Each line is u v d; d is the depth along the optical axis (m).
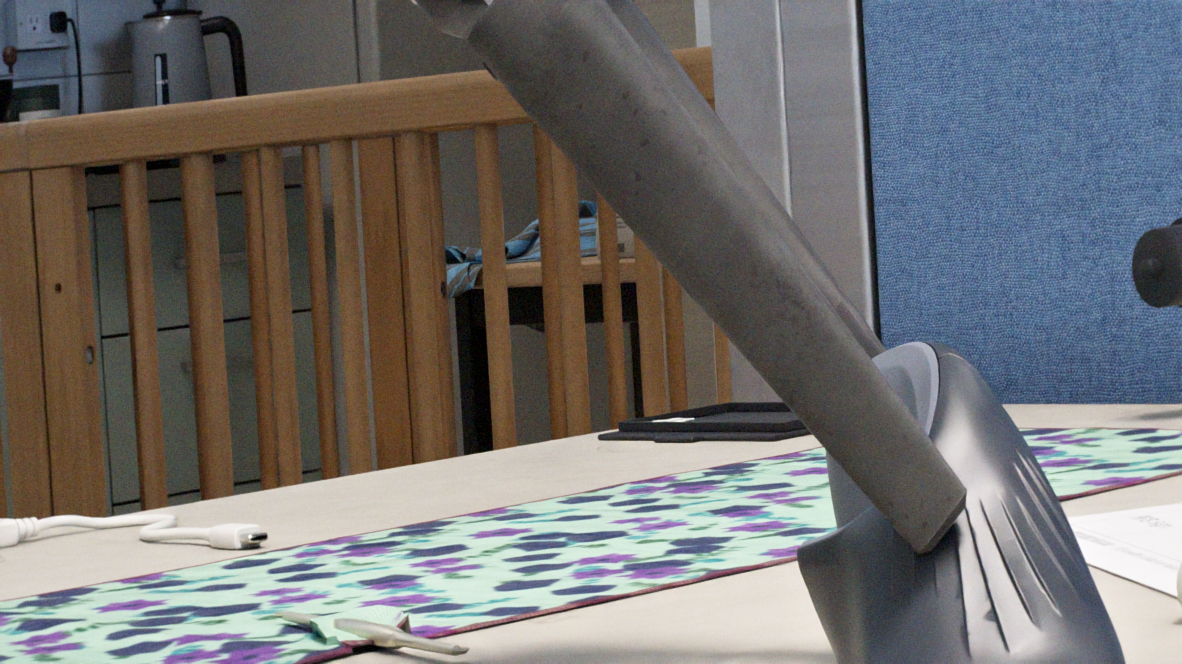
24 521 1.239
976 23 1.449
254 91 6.074
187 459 5.708
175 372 5.694
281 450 2.908
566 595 0.950
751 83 1.561
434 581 1.008
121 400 5.622
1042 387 1.435
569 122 0.670
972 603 0.694
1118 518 1.001
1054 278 1.425
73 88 6.150
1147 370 1.388
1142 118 1.380
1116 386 1.402
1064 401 1.425
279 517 1.243
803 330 0.688
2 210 3.015
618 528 1.095
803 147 1.537
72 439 2.996
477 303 4.266
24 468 3.022
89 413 2.992
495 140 2.809
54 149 2.983
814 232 1.535
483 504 1.221
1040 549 0.700
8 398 3.026
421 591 0.990
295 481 2.908
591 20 0.667
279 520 1.233
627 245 4.017
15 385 3.021
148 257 2.962
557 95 0.668
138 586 1.066
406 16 5.823
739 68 1.567
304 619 0.928
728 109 1.575
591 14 0.667
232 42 5.913
